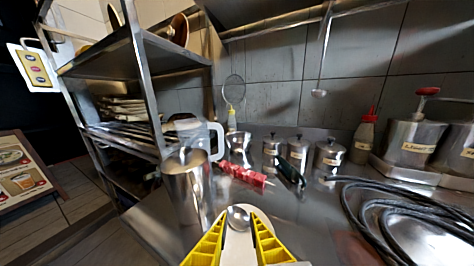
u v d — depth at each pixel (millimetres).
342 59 415
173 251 178
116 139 523
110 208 1154
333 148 344
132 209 247
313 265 160
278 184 317
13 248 825
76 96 850
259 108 598
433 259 160
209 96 708
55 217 1059
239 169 350
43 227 971
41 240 877
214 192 294
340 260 164
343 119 463
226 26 513
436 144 279
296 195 279
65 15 779
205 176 214
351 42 393
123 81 1006
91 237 903
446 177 276
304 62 467
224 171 371
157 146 373
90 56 412
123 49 421
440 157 296
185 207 197
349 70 416
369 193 276
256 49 527
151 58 529
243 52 554
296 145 381
